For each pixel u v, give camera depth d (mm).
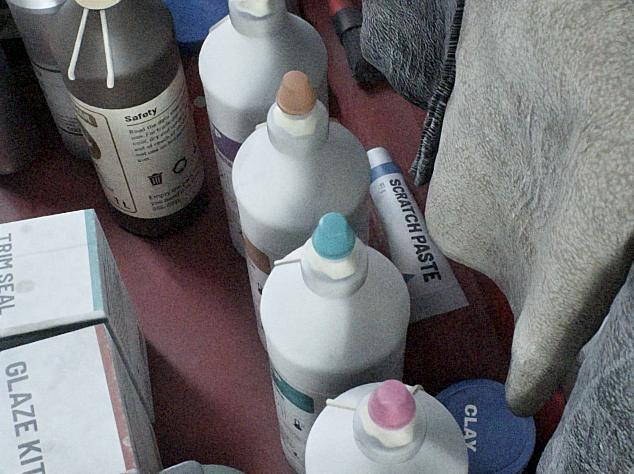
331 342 544
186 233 845
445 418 526
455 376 774
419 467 494
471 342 788
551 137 430
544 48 409
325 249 504
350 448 498
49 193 868
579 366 721
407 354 784
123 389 608
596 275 400
